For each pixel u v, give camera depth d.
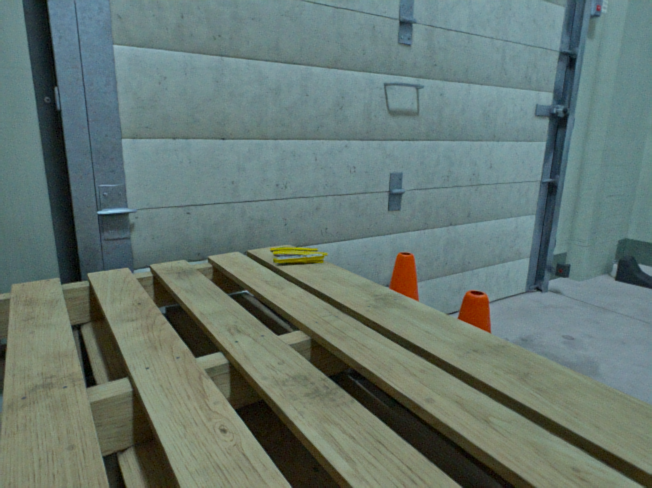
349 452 0.463
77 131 1.048
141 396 0.553
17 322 0.756
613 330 1.911
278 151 1.393
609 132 2.360
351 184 1.575
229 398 0.689
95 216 1.109
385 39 1.515
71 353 0.655
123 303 0.846
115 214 1.159
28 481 0.417
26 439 0.473
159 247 1.260
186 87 1.203
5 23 1.016
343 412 0.529
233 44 1.245
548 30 1.969
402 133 1.648
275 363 0.638
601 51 2.310
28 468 0.433
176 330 1.139
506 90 1.907
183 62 1.185
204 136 1.259
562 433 0.514
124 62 1.111
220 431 0.491
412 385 0.588
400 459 0.455
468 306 1.038
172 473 0.439
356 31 1.447
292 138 1.411
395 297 0.903
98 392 0.589
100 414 0.580
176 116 1.206
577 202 2.505
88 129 1.110
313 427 0.501
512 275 2.240
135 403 0.604
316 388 0.578
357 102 1.511
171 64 1.170
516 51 1.886
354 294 0.916
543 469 0.444
